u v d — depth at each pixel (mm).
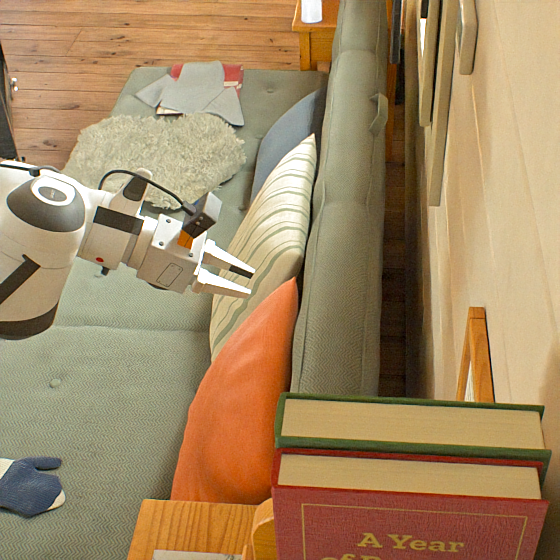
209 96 2695
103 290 2059
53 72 3773
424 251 1764
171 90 2714
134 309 2007
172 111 2651
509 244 658
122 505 1612
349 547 444
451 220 1169
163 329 1974
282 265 1655
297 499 419
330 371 1341
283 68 3786
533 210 577
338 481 419
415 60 2615
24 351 1910
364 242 1593
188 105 2660
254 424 1360
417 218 2109
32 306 950
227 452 1368
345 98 1975
